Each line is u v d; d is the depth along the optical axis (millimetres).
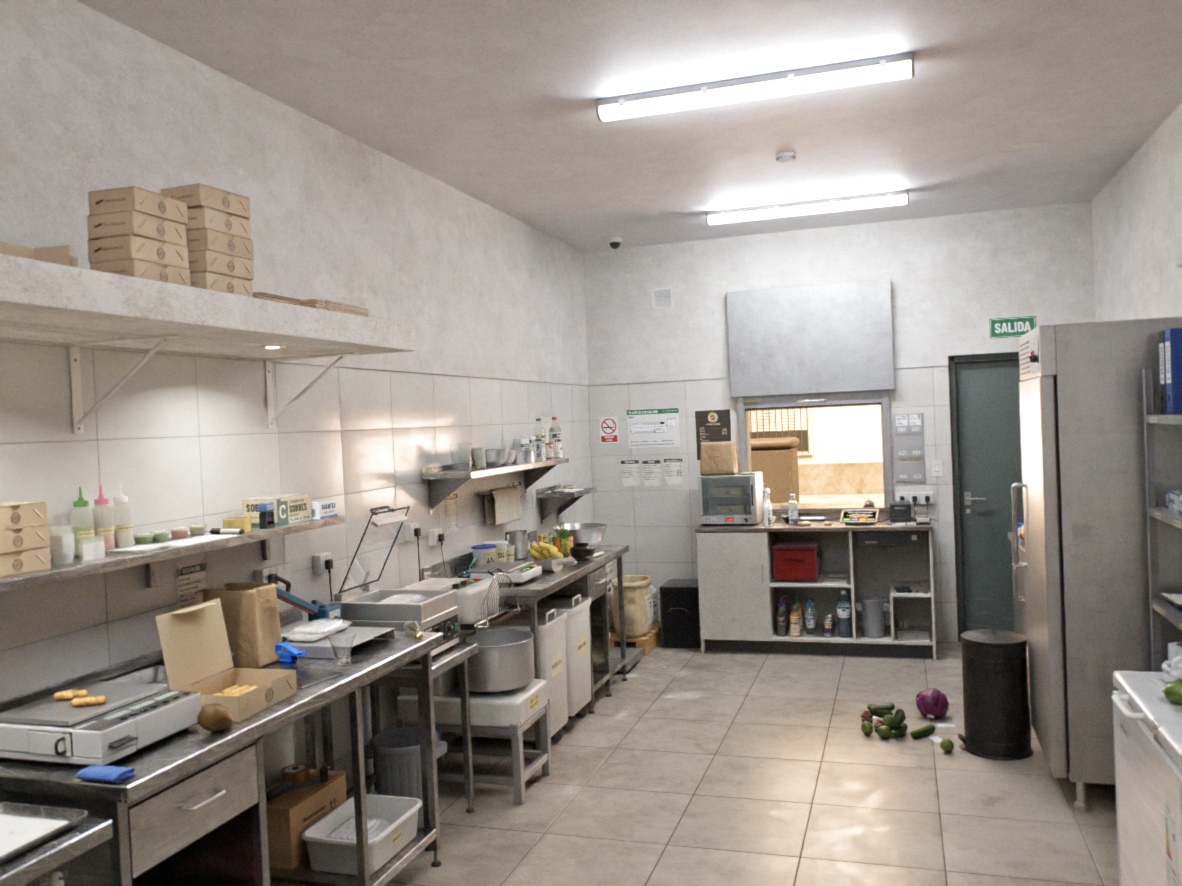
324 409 4137
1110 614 3867
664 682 6157
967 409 6889
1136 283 5383
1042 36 3555
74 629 2856
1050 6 3288
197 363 3397
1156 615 3762
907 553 6941
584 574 5494
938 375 6857
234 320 2696
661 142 4702
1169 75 4047
